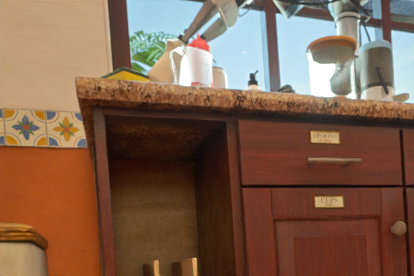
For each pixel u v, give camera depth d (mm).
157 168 1354
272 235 993
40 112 1268
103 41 1330
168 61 1258
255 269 979
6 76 1242
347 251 1061
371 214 1083
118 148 1192
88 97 841
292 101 979
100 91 843
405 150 1117
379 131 1090
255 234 979
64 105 1293
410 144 1122
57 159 1287
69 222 1299
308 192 1023
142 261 1339
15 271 761
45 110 1273
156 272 972
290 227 1014
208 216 1226
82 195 1311
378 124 1112
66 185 1296
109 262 891
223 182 1040
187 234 1386
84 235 1313
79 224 1308
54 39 1284
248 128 972
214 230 1168
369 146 1080
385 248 1097
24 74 1257
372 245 1090
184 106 917
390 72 1259
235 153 981
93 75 1321
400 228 1074
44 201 1276
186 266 1083
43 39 1274
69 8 1297
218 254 1144
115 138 1102
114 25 1443
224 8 1238
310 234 1028
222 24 1301
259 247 982
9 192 1245
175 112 936
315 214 1030
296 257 1014
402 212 1114
